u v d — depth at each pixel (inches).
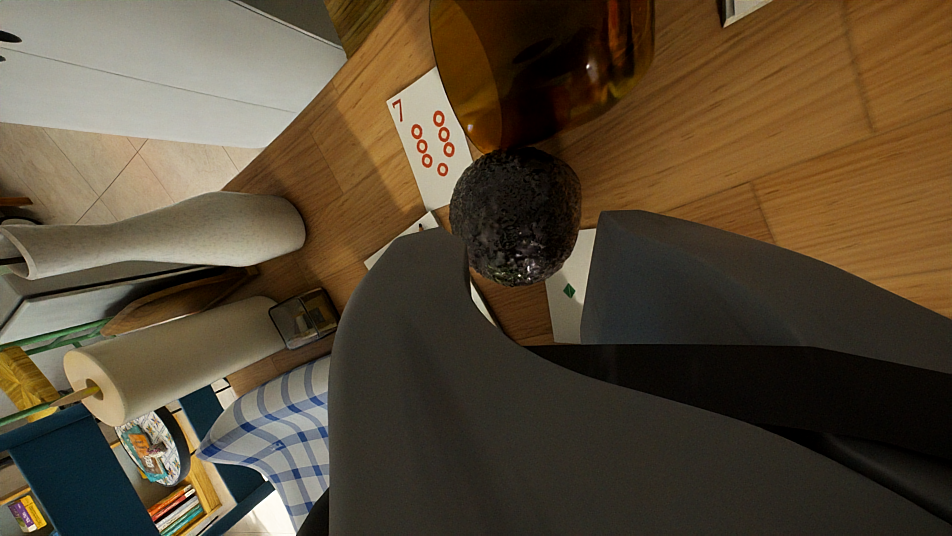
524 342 10.72
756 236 7.30
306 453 18.53
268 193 14.53
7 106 38.98
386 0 22.22
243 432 18.37
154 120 44.42
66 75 35.04
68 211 96.44
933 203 6.38
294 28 32.34
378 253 12.36
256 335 15.40
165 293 14.55
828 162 6.65
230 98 41.71
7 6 27.90
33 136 89.72
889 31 6.11
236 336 14.86
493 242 5.70
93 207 90.96
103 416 13.58
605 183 8.21
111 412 13.19
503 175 5.49
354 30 23.75
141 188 79.89
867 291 2.19
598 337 4.34
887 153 6.39
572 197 5.82
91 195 89.32
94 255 10.23
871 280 6.88
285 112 47.29
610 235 3.81
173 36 31.43
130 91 38.19
